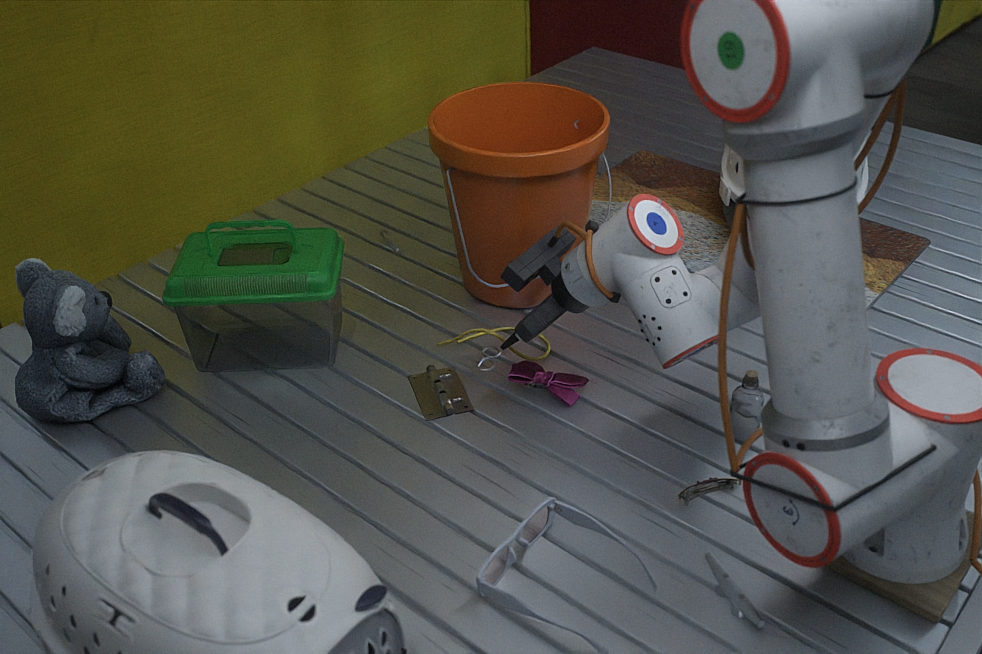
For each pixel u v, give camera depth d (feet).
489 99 4.958
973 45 16.105
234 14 5.877
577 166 4.391
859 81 2.577
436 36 7.278
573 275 3.857
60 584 2.742
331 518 3.777
